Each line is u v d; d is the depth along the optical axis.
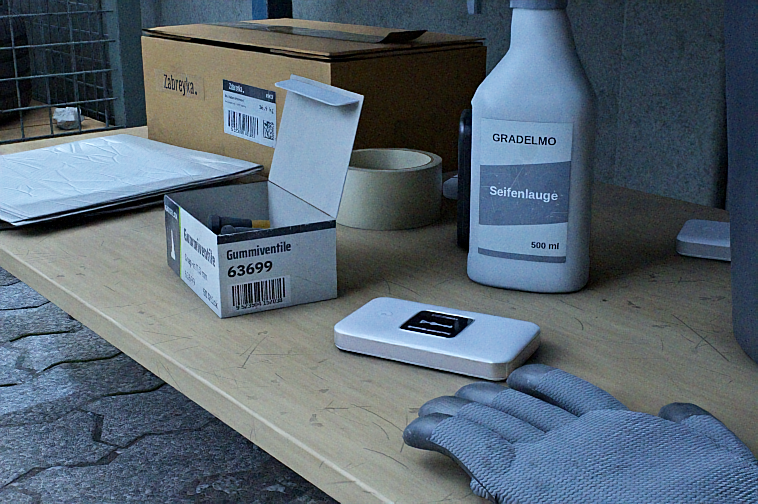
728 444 0.415
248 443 0.994
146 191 0.867
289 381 0.533
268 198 0.743
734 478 0.373
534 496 0.384
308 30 1.061
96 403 1.078
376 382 0.531
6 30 1.776
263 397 0.514
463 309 0.634
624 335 0.591
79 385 1.122
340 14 1.363
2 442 0.995
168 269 0.712
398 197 0.796
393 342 0.549
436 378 0.535
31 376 1.147
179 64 1.063
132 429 1.021
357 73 0.893
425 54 0.942
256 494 0.903
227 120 1.012
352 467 0.446
